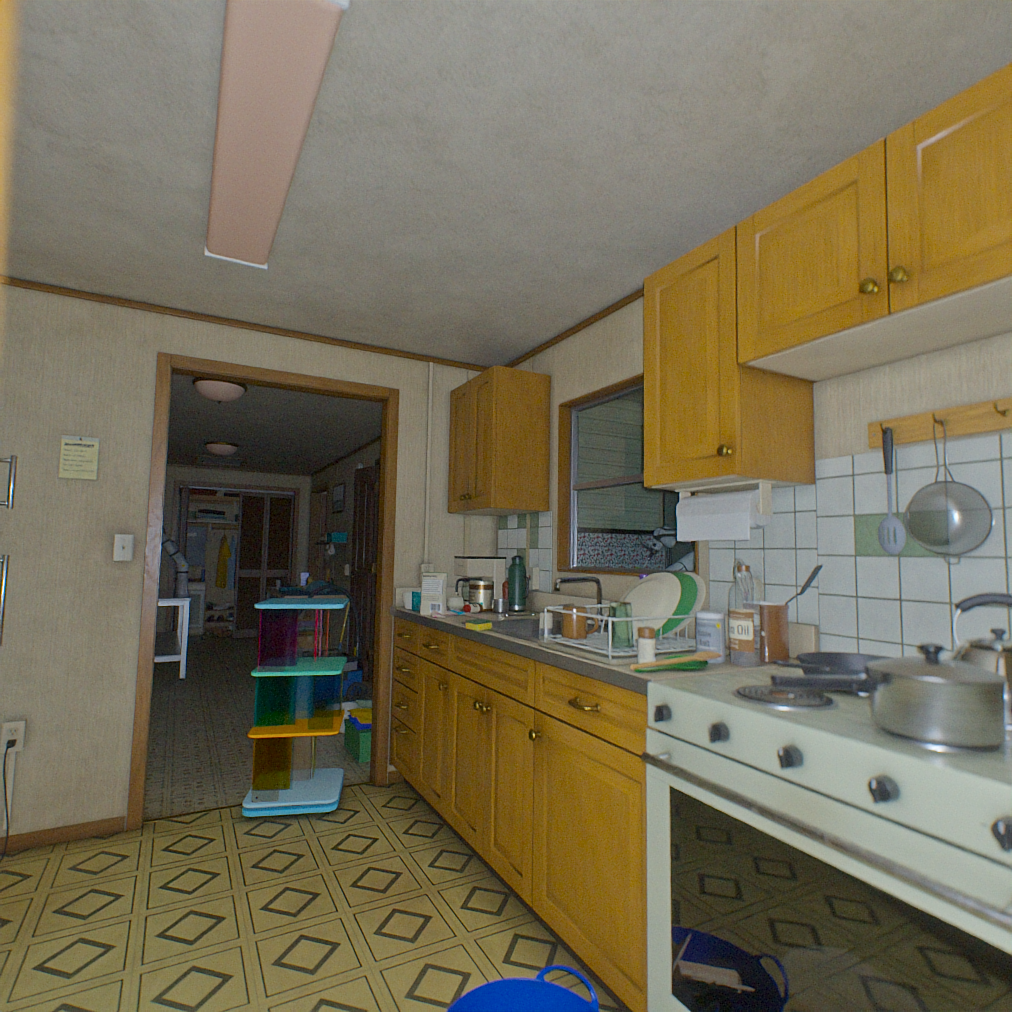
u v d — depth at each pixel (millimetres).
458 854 2391
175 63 1371
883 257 1291
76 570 2534
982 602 1154
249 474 8215
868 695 1283
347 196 1859
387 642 3138
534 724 1898
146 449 2680
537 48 1309
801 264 1463
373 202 1888
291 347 3005
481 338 3053
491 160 1677
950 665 961
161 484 2689
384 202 1886
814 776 1011
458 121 1530
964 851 819
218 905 2033
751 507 1677
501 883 2187
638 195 1827
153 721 4166
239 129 1481
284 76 1315
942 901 836
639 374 2448
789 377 1716
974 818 812
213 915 1978
